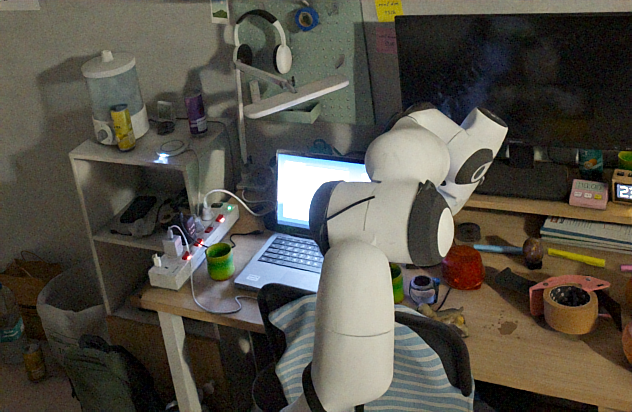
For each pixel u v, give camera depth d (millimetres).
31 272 2943
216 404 2320
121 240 2313
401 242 1077
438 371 1392
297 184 1948
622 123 1701
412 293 1666
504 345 1504
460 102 1849
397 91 2083
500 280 1639
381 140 1189
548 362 1446
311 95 1779
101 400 2245
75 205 2821
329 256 1063
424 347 1388
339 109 2165
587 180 1821
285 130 2291
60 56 2619
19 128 2829
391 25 2031
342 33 2086
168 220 2314
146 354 2396
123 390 2210
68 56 2602
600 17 1670
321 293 1056
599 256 1713
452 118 1867
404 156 1162
